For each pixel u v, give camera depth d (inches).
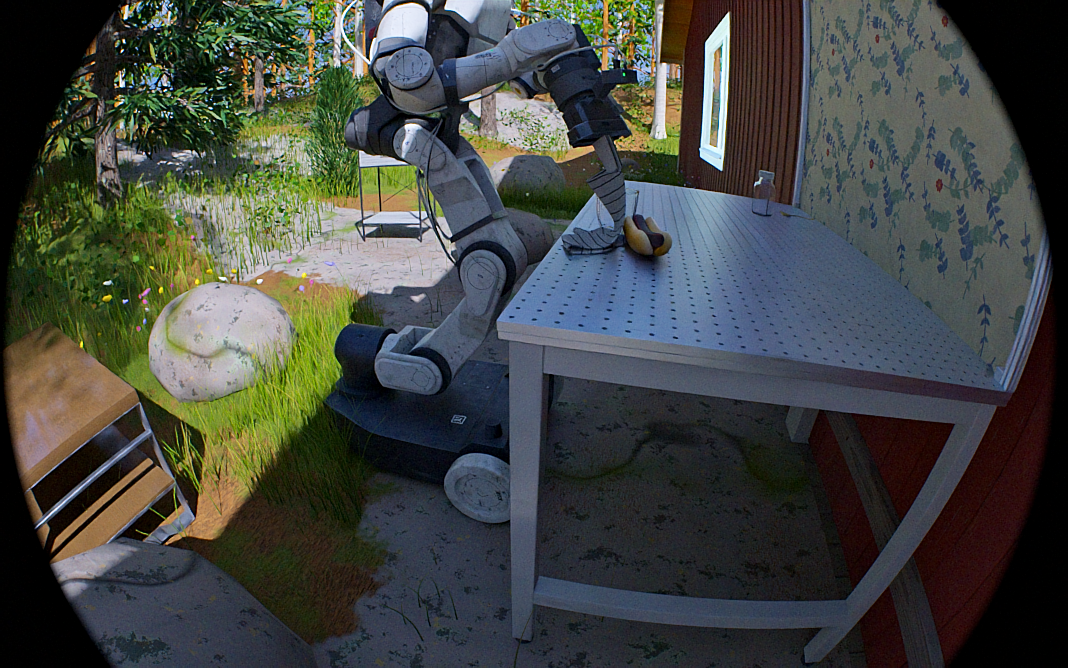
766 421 60.73
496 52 27.02
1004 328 15.47
